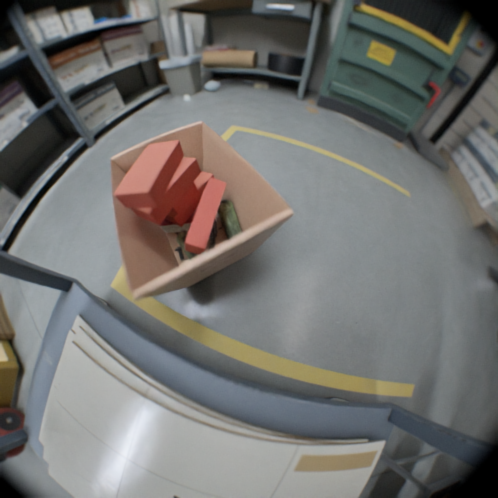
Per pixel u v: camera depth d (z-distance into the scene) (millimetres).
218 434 163
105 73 648
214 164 507
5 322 328
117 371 206
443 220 597
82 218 602
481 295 373
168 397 195
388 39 373
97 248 534
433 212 619
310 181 661
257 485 111
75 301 277
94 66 575
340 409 190
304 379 358
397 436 210
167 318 437
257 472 126
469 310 358
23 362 296
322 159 738
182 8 590
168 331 422
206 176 496
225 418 192
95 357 212
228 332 424
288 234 550
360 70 679
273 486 108
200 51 1312
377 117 915
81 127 750
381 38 394
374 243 533
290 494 95
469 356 262
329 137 851
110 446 129
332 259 510
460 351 289
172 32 990
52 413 135
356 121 1042
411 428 104
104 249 532
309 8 430
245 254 464
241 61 1069
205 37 1126
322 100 1047
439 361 302
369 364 355
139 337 257
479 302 360
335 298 455
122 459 119
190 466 130
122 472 103
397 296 440
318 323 426
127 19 446
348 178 683
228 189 491
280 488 105
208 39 1098
